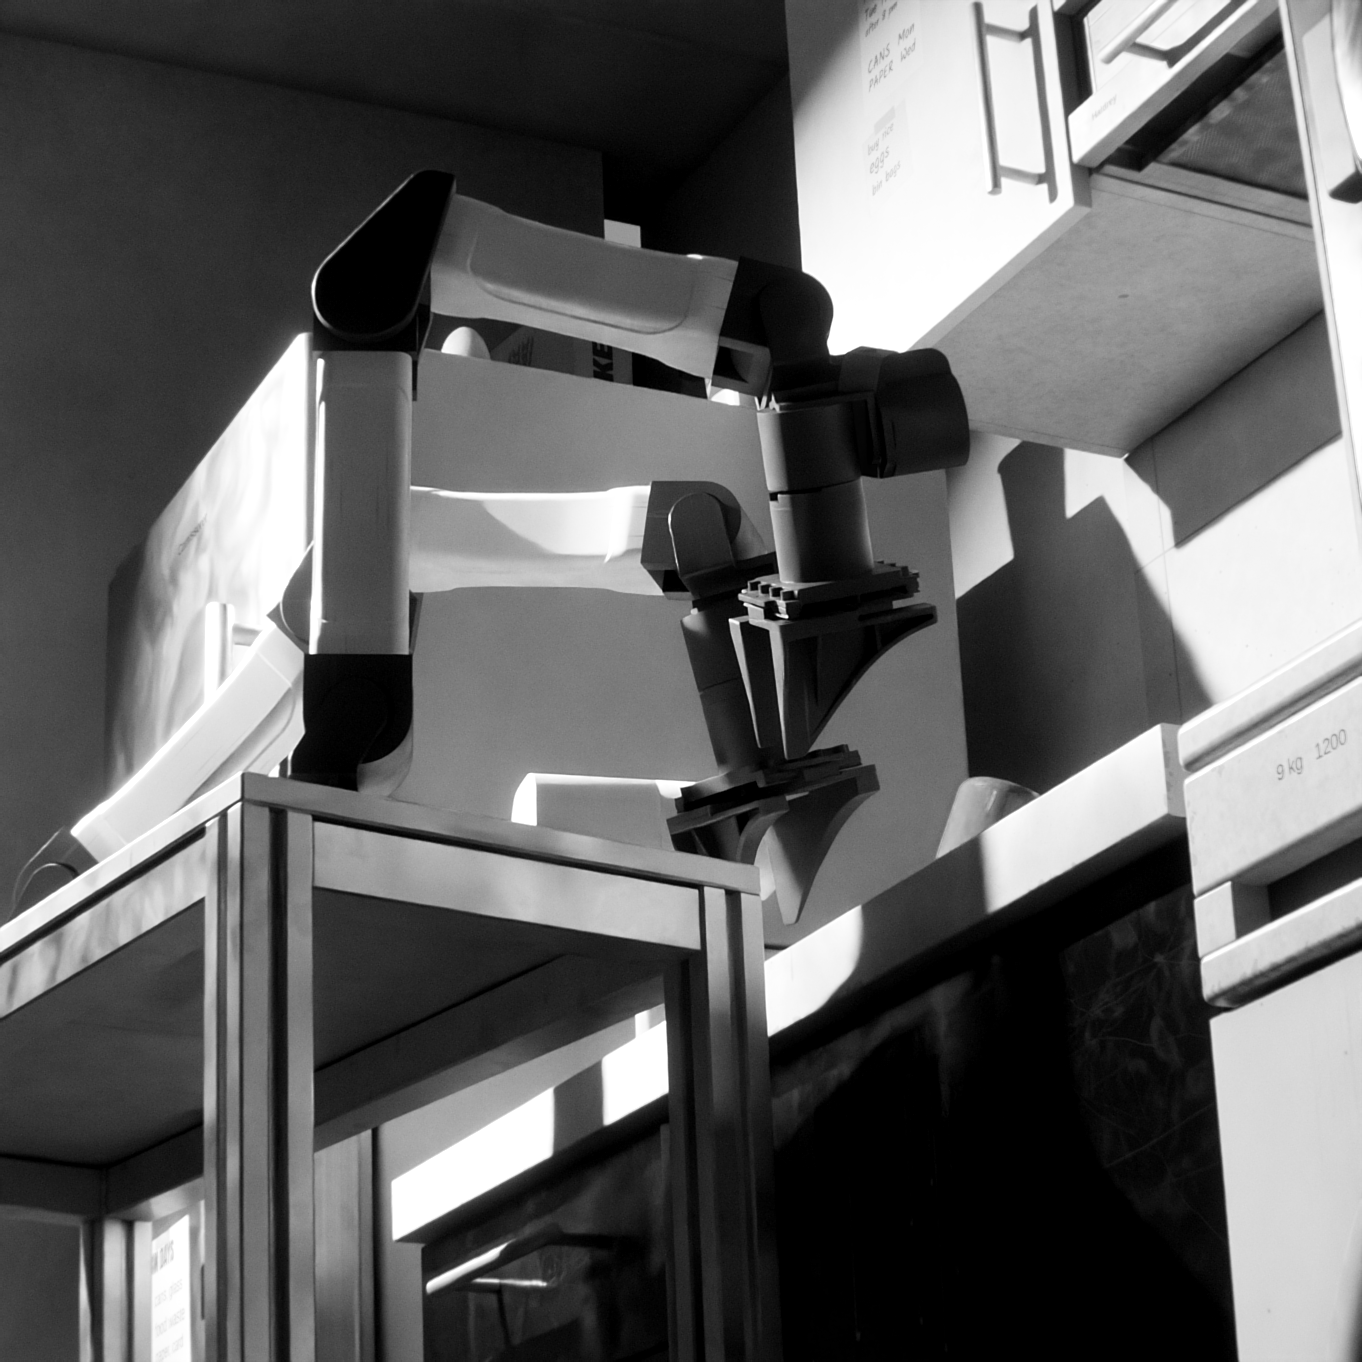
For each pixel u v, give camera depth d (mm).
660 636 2618
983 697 3001
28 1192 2223
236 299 3427
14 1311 2926
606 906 1660
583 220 3668
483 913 1614
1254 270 2504
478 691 2524
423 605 2530
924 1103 1654
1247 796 1351
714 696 2033
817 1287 1730
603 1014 1790
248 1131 1492
